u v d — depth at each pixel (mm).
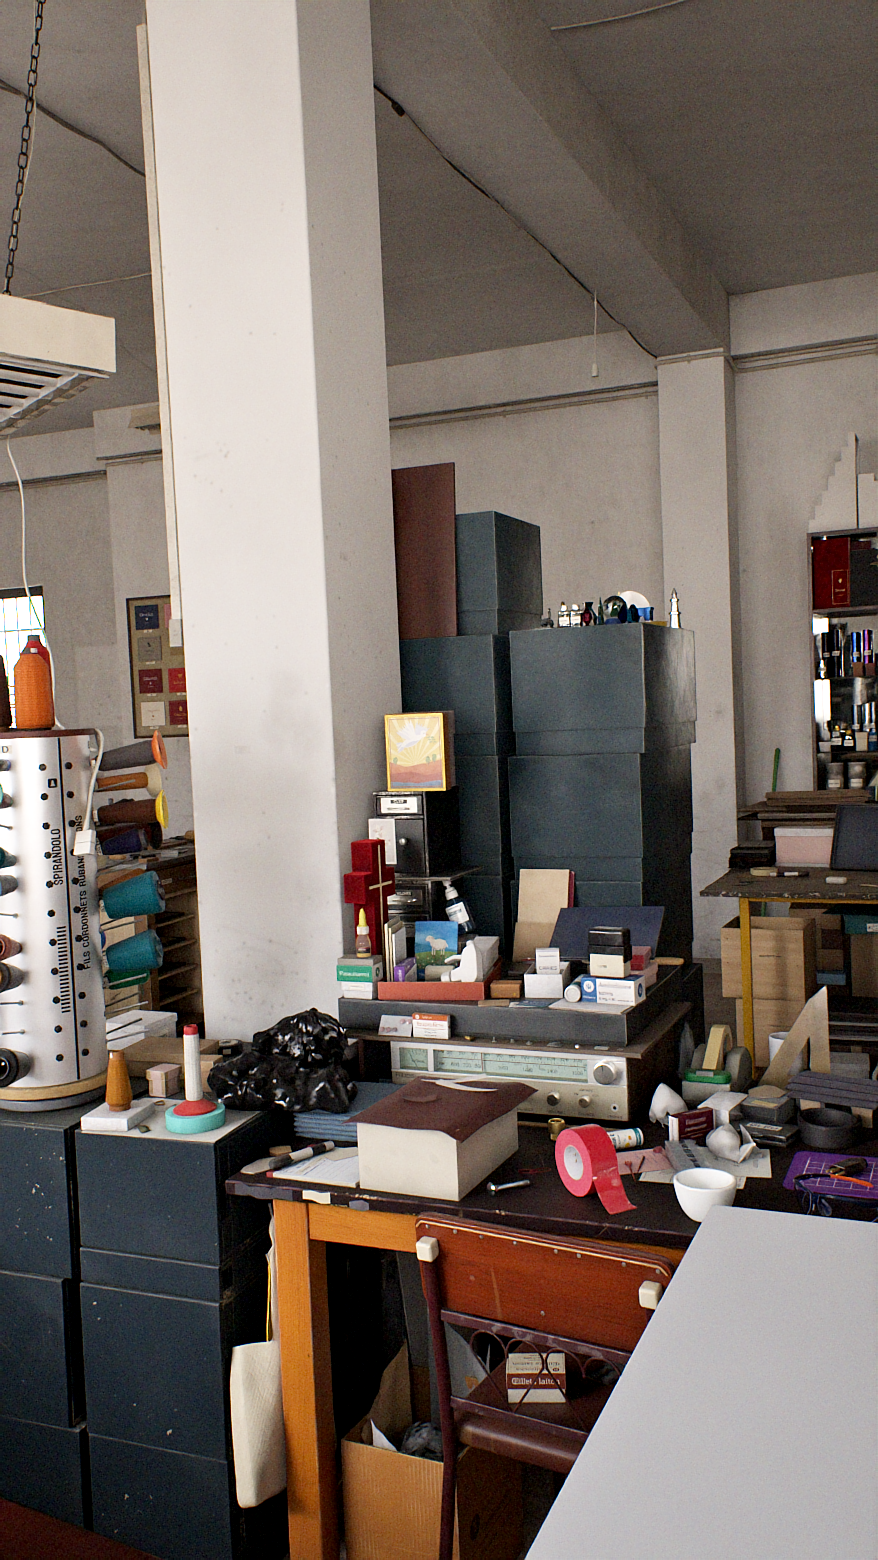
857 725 7119
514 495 8222
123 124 4833
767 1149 2261
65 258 6190
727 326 7159
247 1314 2328
